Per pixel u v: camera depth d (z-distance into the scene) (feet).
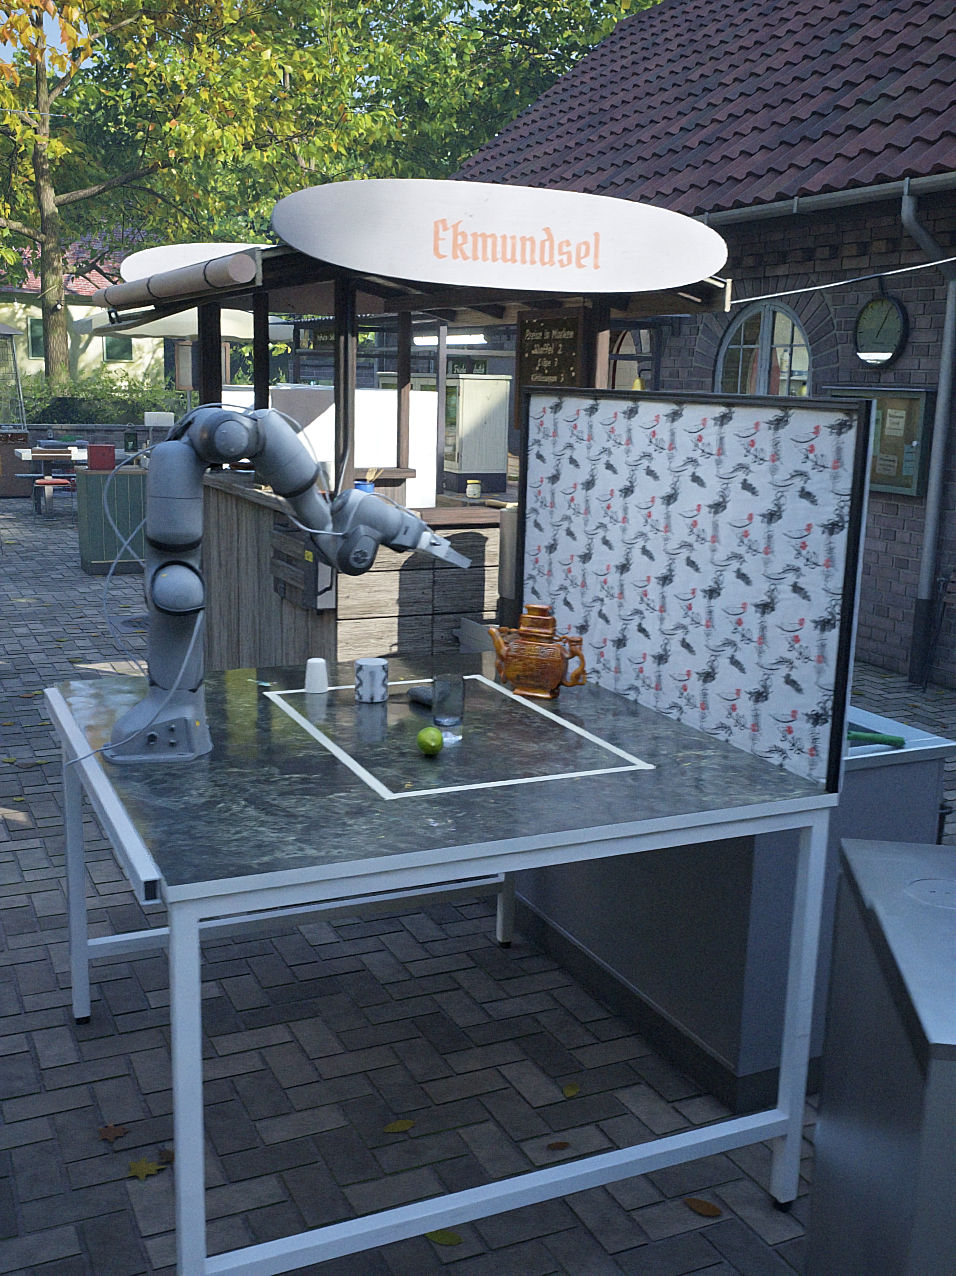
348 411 13.132
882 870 6.683
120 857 7.148
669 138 34.248
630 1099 10.098
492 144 49.197
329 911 11.789
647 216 13.316
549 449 11.437
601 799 7.923
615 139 37.542
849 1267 6.198
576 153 39.336
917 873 6.654
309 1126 9.624
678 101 36.578
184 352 34.656
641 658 10.244
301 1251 7.206
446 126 85.357
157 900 6.590
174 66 82.127
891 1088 5.466
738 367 30.577
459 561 9.445
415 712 9.851
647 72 42.146
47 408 67.776
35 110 85.963
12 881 14.027
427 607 13.962
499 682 10.891
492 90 87.105
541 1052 10.762
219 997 11.581
